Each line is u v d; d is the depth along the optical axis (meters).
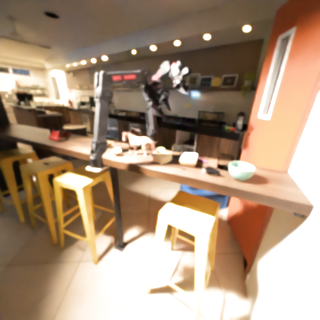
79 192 1.132
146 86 0.829
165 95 0.795
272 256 0.858
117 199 1.266
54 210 1.923
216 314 1.048
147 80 0.795
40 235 1.573
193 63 3.322
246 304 1.107
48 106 6.881
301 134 0.787
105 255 1.405
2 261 1.315
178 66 0.959
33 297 1.092
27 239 1.524
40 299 1.083
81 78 6.236
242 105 2.970
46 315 1.006
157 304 1.085
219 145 2.844
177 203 0.977
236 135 2.584
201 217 0.868
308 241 0.530
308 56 0.860
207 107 3.400
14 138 1.298
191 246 1.530
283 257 0.737
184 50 3.297
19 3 2.382
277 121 1.083
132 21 2.778
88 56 4.411
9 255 1.366
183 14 2.476
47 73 8.146
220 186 0.694
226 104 3.142
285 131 1.004
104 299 1.099
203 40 2.711
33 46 4.514
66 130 3.244
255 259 1.129
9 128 1.590
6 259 1.332
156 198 2.247
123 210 1.977
